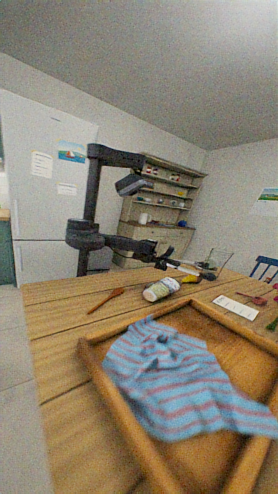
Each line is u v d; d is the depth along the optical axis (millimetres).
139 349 387
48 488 552
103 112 1724
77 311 524
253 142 2098
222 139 2140
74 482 209
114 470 223
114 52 1113
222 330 515
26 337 1107
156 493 204
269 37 895
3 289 1591
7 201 1717
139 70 1233
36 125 1060
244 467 215
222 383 334
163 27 919
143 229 2234
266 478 235
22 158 1110
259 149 2053
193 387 329
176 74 1222
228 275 1048
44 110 1043
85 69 1295
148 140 2088
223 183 2431
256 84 1212
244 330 492
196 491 210
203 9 813
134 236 2222
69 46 1115
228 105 1480
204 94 1386
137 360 375
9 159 1082
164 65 1160
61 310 519
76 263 1740
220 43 961
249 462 220
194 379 340
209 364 385
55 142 1149
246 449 237
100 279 758
